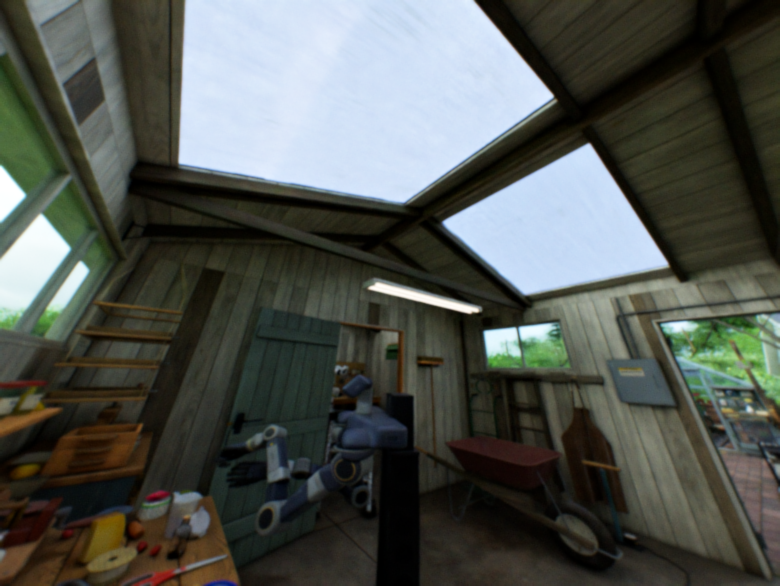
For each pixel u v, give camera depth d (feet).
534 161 5.868
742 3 3.418
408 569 2.678
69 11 1.796
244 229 6.616
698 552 5.623
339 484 2.484
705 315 6.628
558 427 8.238
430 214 7.481
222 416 5.882
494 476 6.414
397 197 7.008
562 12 3.019
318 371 7.303
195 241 6.714
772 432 13.560
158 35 2.412
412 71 3.451
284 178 5.109
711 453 5.897
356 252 6.008
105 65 2.348
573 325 8.827
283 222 6.751
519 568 5.092
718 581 4.897
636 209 5.850
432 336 10.883
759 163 4.782
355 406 15.943
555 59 3.638
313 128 4.034
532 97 4.416
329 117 3.894
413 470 3.074
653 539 6.136
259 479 3.231
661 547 5.850
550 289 9.411
